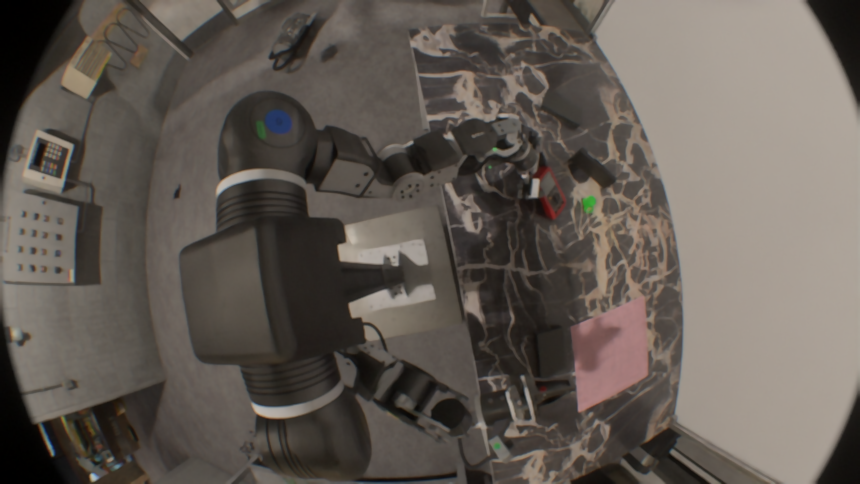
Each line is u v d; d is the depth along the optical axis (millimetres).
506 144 412
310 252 191
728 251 406
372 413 1304
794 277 161
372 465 1268
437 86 675
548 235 638
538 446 589
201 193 1421
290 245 162
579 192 648
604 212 643
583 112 669
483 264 633
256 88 1490
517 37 696
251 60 1526
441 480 1129
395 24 1522
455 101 670
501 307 625
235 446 1254
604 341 613
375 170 313
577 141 660
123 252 1078
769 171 214
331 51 1503
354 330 249
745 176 301
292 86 1480
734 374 336
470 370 1326
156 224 1411
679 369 598
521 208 644
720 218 425
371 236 909
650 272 628
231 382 1308
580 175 652
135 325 1099
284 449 144
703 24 217
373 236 909
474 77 678
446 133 661
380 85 1465
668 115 528
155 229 1408
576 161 635
